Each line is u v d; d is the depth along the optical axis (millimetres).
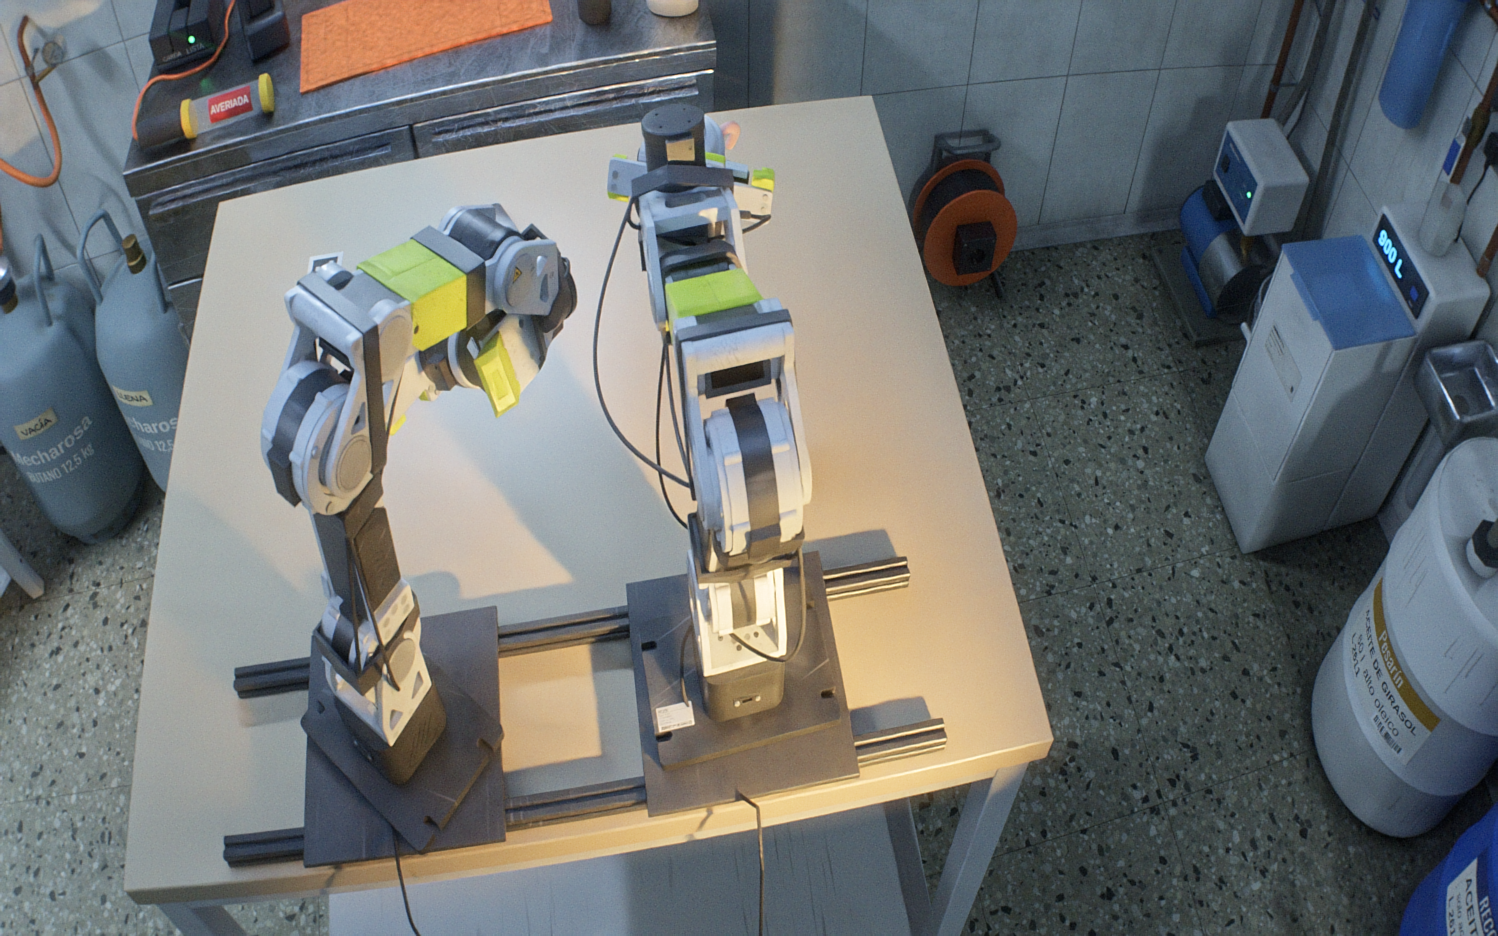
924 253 2464
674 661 1068
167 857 968
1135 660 2136
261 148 1471
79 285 2067
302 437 739
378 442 785
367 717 949
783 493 756
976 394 2452
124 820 1862
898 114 2365
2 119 1753
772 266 1381
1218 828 1963
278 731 1045
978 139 2461
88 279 1824
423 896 1617
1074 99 2440
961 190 2409
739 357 756
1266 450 2122
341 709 961
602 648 1112
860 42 2218
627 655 1109
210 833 985
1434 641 1641
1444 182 1847
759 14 2120
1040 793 1994
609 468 1221
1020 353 2517
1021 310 2584
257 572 1135
